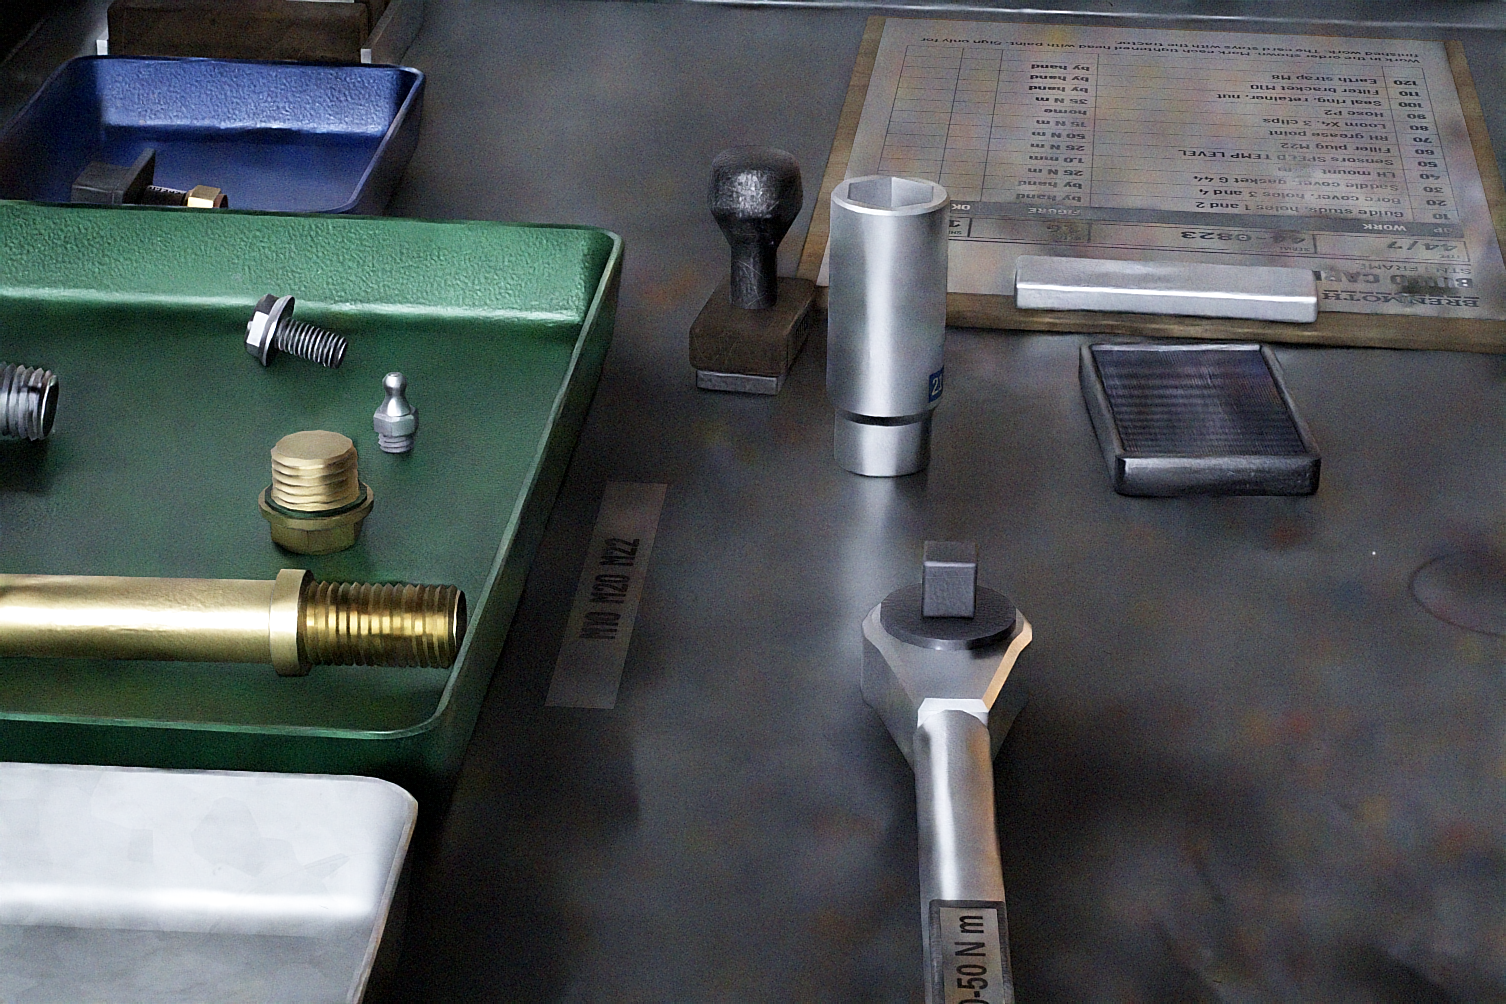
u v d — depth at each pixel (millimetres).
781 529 882
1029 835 737
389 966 656
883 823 741
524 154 1162
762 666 810
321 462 845
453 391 955
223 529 868
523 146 1169
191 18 1197
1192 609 842
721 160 957
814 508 894
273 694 785
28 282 1009
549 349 985
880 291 889
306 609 782
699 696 795
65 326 997
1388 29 1316
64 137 1140
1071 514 893
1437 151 1163
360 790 684
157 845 690
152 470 901
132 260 1004
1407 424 952
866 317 893
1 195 1071
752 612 837
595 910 706
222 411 939
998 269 1050
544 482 845
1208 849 733
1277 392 945
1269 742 778
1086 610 840
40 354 976
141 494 887
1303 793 756
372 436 924
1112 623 834
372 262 998
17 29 1271
